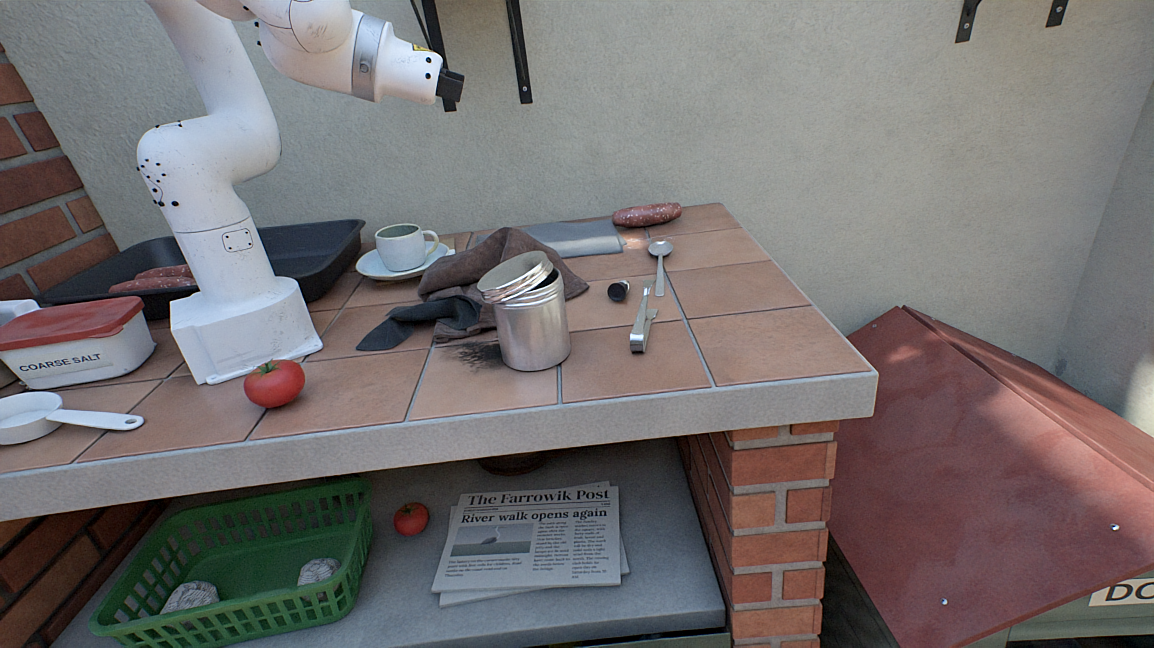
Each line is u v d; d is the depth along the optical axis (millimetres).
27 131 1026
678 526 1000
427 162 1113
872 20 1041
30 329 755
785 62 1063
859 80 1083
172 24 722
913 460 987
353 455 639
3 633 898
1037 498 846
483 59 1039
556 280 656
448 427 628
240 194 1129
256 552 1054
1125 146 1162
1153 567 740
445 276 847
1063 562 782
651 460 1148
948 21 1049
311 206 1143
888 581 883
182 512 1022
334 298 937
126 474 636
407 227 1003
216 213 697
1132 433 1063
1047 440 890
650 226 1083
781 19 1033
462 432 632
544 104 1075
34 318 785
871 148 1138
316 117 1072
